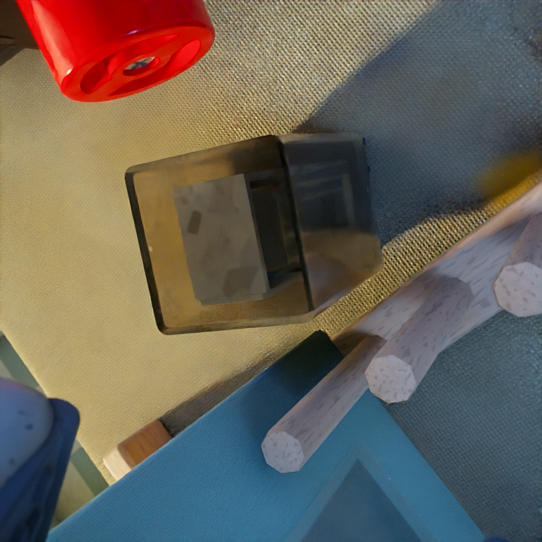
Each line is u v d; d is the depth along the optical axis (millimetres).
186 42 144
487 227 149
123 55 140
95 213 210
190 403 209
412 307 159
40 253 222
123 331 214
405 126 165
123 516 92
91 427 228
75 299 220
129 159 201
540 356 163
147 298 208
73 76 137
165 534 95
